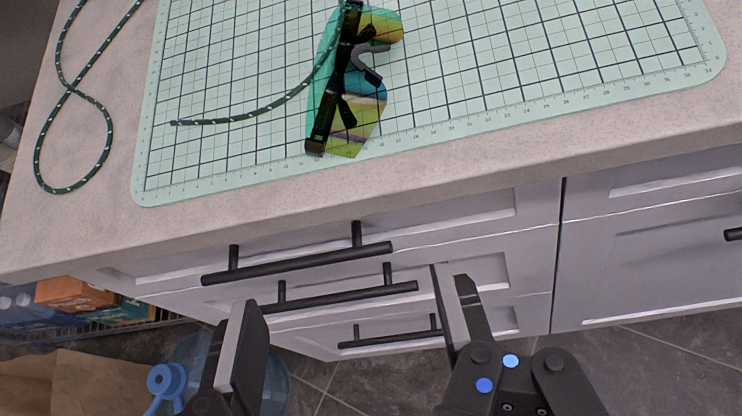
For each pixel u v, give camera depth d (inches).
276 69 16.59
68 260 16.33
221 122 16.20
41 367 48.86
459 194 14.02
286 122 15.57
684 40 12.65
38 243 16.94
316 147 14.10
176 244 15.77
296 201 14.42
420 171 13.58
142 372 52.39
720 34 12.52
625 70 12.83
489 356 5.32
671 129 11.96
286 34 17.09
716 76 12.12
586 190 16.67
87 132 18.40
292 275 22.48
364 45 13.92
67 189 17.24
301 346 37.73
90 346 58.77
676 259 25.69
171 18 19.40
